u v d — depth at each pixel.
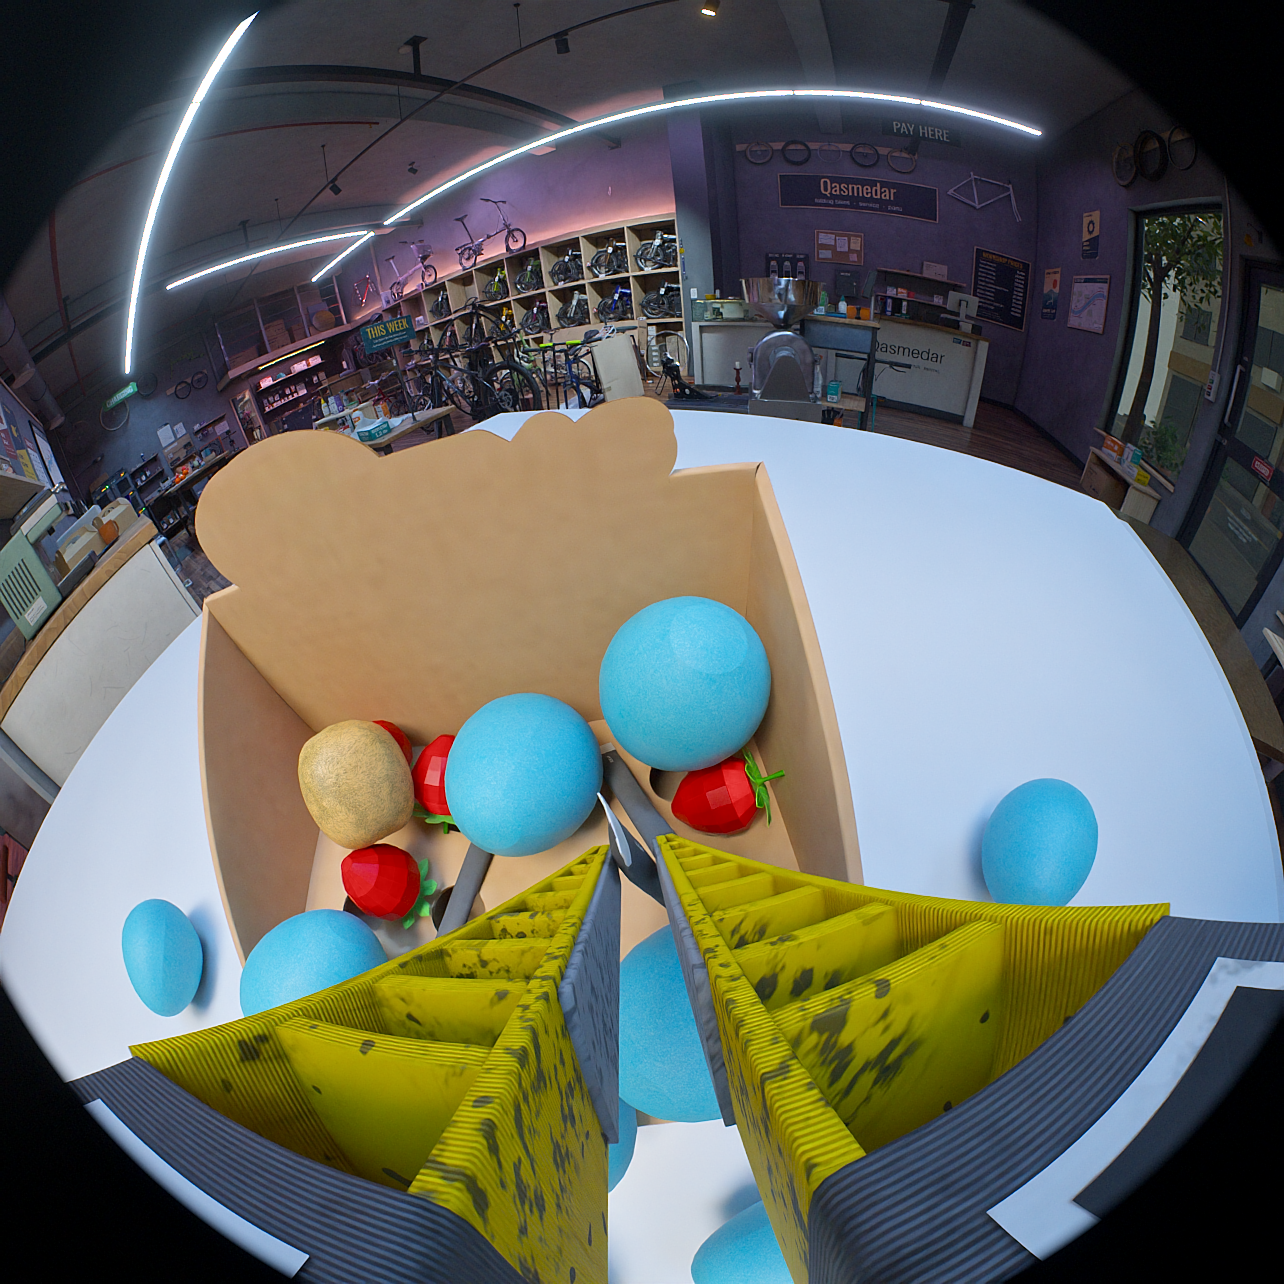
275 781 0.139
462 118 1.855
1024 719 0.203
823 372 3.521
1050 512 0.397
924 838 0.168
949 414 3.186
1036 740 0.190
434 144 2.371
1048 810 0.113
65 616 0.275
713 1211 0.056
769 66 1.428
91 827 0.146
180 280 1.591
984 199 2.228
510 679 0.172
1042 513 0.394
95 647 0.357
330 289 5.505
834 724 0.109
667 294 4.259
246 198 1.445
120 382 2.451
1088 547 0.336
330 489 0.102
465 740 0.127
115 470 3.030
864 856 0.168
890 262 3.535
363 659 0.150
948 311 3.625
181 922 0.105
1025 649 0.243
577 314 4.877
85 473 2.398
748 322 3.412
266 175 1.298
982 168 1.895
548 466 0.114
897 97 1.152
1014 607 0.276
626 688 0.121
